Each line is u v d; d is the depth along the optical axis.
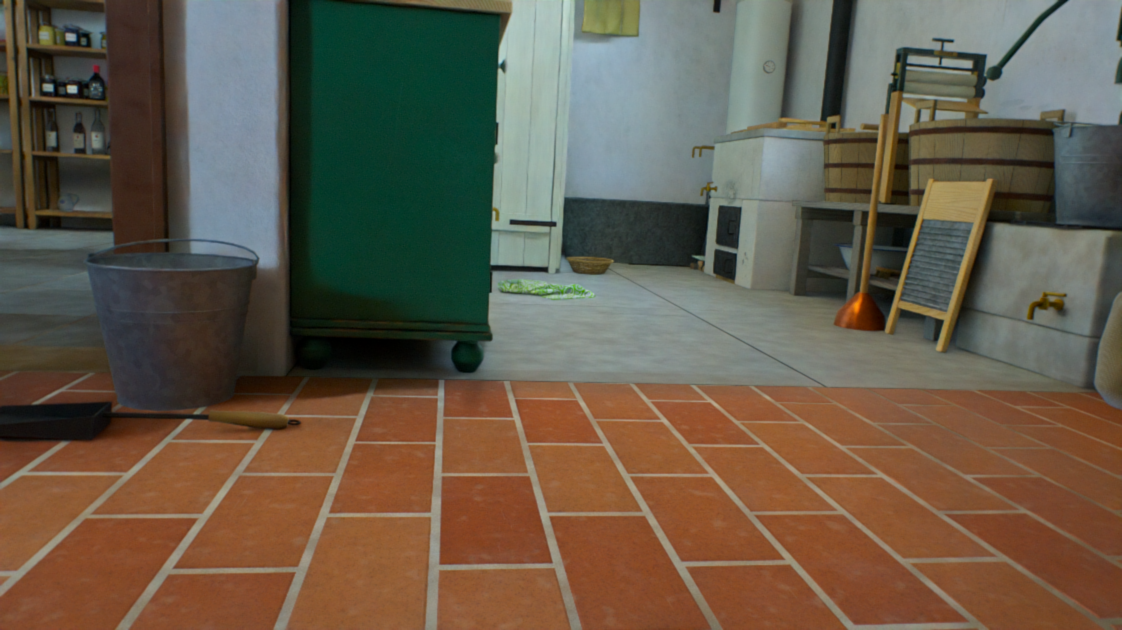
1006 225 2.384
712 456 1.368
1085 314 2.069
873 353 2.409
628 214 4.913
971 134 2.652
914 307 2.662
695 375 1.977
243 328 1.548
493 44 1.726
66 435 1.260
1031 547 1.066
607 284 3.812
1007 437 1.586
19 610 0.782
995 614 0.883
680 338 2.478
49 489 1.074
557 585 0.891
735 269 4.115
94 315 2.322
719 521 1.094
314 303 1.768
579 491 1.174
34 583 0.833
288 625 0.783
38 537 0.936
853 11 4.431
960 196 2.539
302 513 1.043
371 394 1.642
